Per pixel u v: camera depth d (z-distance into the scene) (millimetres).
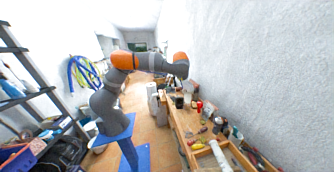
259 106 523
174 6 1582
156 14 3223
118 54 454
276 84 438
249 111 583
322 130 331
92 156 1278
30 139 817
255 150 536
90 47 2344
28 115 1038
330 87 304
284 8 377
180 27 1500
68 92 1563
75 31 1921
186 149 573
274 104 455
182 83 651
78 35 1991
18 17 1074
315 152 353
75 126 1236
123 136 739
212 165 483
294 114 393
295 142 401
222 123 601
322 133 332
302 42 346
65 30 1685
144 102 2529
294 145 405
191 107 961
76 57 1654
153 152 1286
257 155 506
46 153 931
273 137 476
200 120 793
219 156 441
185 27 1313
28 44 1131
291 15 362
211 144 500
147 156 1232
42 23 1322
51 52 1382
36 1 1289
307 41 335
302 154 386
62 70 1514
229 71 689
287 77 399
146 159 1198
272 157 495
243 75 588
